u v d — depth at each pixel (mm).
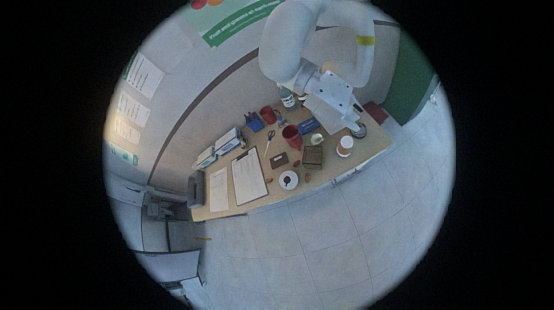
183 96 430
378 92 800
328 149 459
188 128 615
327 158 446
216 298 723
